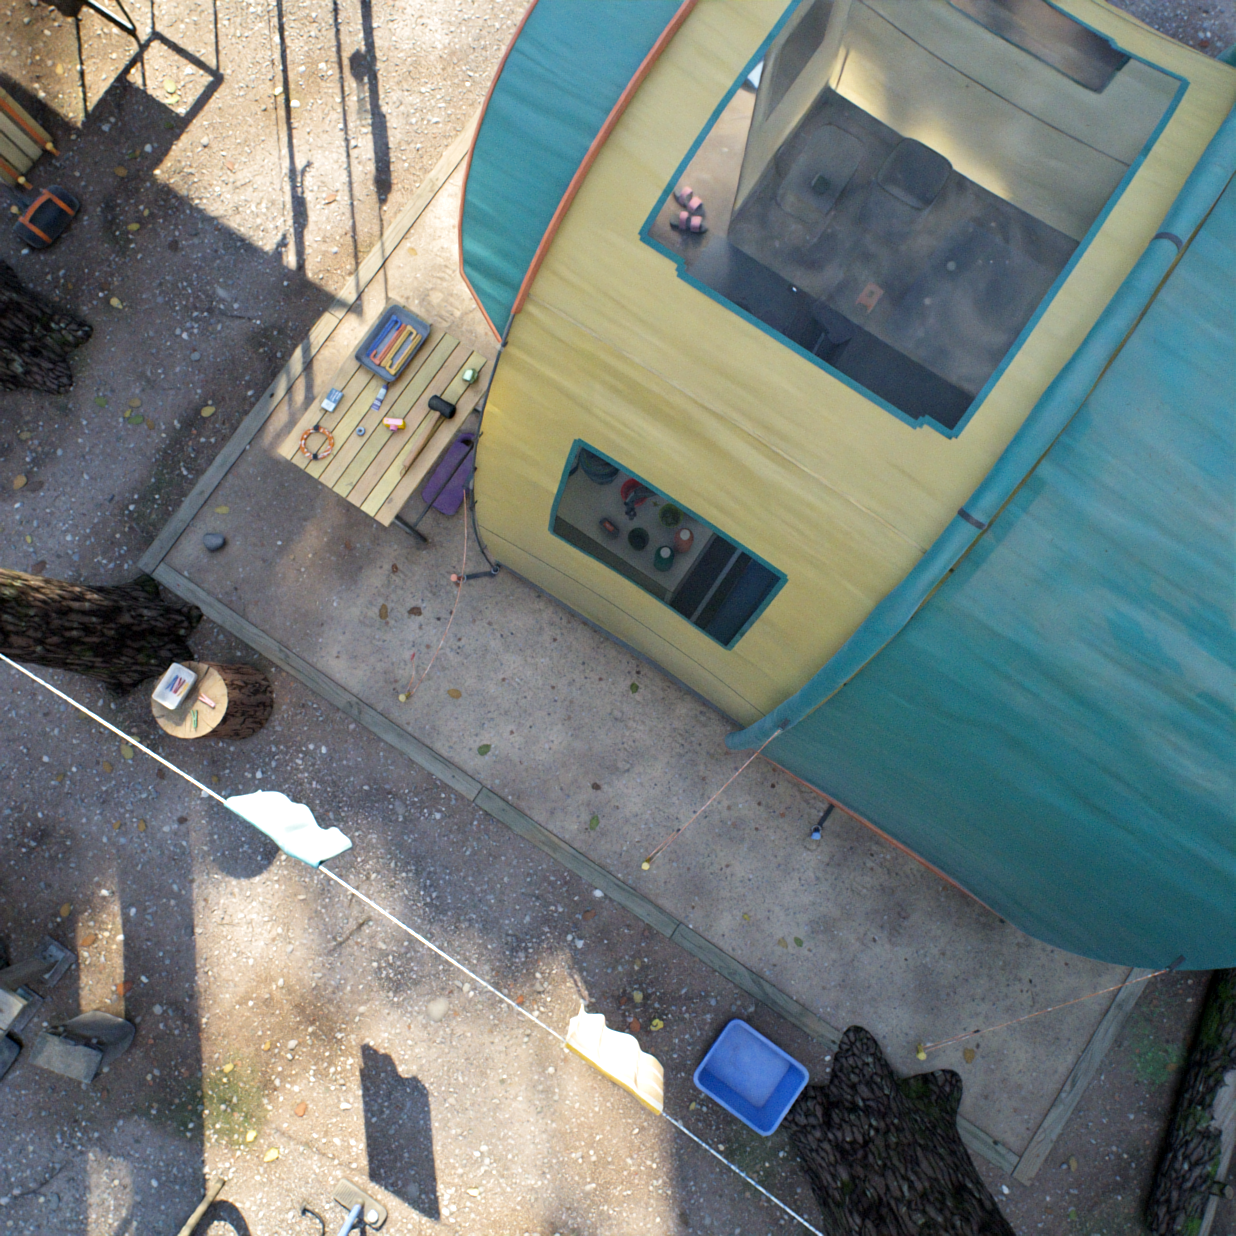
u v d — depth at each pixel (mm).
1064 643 2374
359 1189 3925
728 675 3352
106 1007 4018
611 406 2624
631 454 2688
